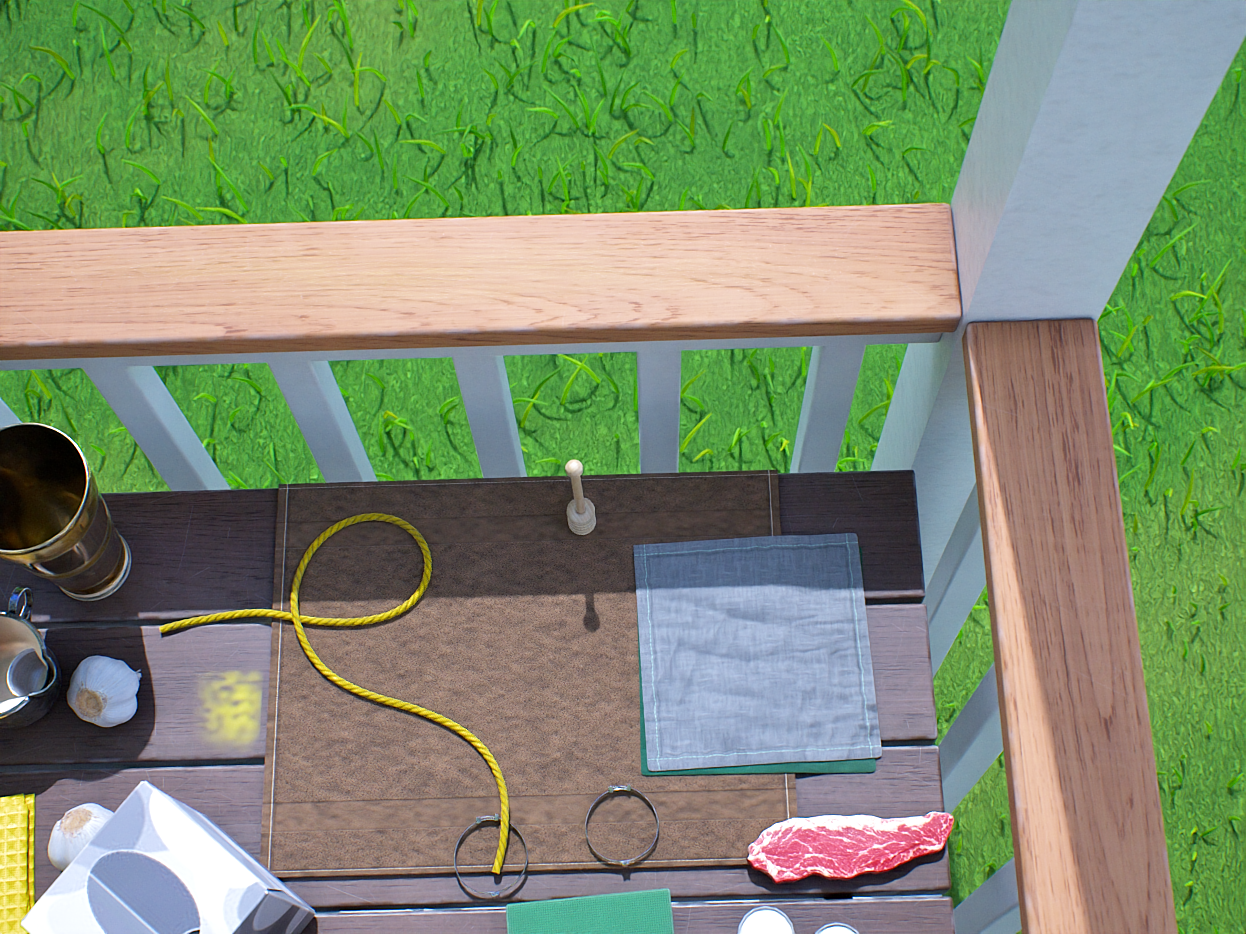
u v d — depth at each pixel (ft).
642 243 3.845
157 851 3.512
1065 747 3.433
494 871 3.918
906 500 4.249
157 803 3.543
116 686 3.972
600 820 3.972
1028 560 3.571
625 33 7.456
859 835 3.922
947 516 4.930
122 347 3.804
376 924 3.911
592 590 4.166
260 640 4.150
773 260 3.825
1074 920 3.315
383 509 4.248
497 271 3.827
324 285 3.821
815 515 4.239
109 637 4.159
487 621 4.143
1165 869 3.347
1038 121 3.054
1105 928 3.309
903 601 4.191
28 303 3.818
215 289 3.822
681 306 3.789
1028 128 3.110
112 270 3.843
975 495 4.187
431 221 3.874
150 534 4.250
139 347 3.806
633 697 4.072
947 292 3.790
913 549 4.204
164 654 4.142
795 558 4.183
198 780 4.033
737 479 4.261
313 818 3.984
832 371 4.225
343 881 3.946
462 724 4.056
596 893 3.927
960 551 4.407
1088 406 3.690
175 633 4.160
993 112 3.407
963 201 3.744
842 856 3.903
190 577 4.209
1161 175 3.234
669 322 3.777
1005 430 3.674
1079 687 3.475
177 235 3.872
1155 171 3.220
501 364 4.263
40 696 3.966
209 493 4.285
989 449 3.659
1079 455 3.651
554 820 3.973
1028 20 3.086
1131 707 3.459
